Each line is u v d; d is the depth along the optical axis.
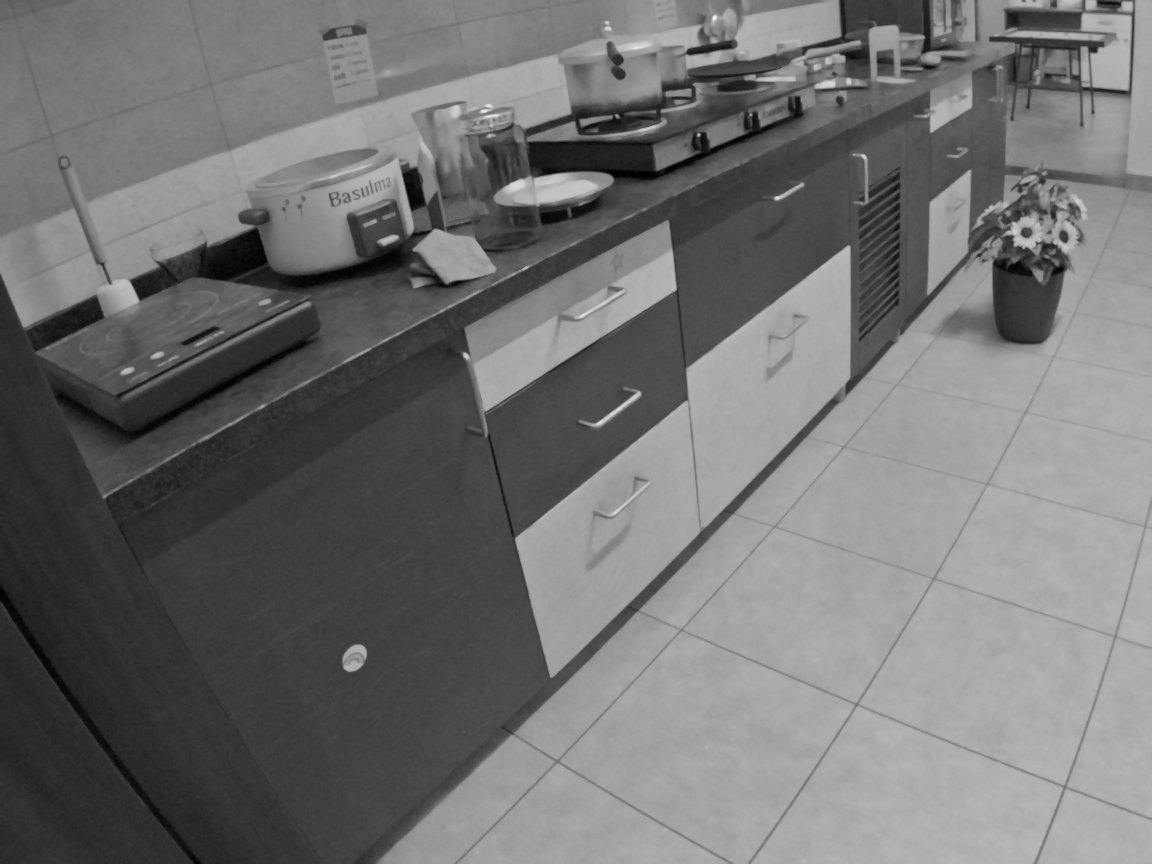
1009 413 2.158
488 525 1.268
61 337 1.181
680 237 1.486
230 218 1.382
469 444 1.196
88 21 1.093
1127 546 1.619
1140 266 2.906
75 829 0.664
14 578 0.627
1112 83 6.186
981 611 1.555
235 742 0.846
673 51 1.687
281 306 0.987
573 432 1.377
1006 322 2.478
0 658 0.589
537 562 1.384
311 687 1.066
